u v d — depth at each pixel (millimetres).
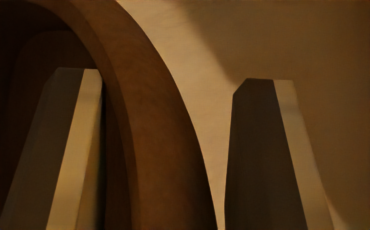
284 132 93
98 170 100
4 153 154
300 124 95
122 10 110
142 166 94
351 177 367
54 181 81
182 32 375
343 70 366
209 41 373
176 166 96
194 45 374
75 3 109
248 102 100
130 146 95
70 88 99
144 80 99
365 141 366
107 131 126
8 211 78
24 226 74
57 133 89
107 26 104
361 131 366
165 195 94
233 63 372
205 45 374
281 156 88
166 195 94
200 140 375
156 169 94
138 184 93
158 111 97
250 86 103
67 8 110
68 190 80
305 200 81
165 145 96
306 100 368
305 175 85
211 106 374
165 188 94
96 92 99
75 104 96
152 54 104
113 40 102
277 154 88
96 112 94
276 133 93
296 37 368
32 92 149
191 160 99
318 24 367
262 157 88
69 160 85
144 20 377
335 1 366
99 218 104
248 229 81
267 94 101
